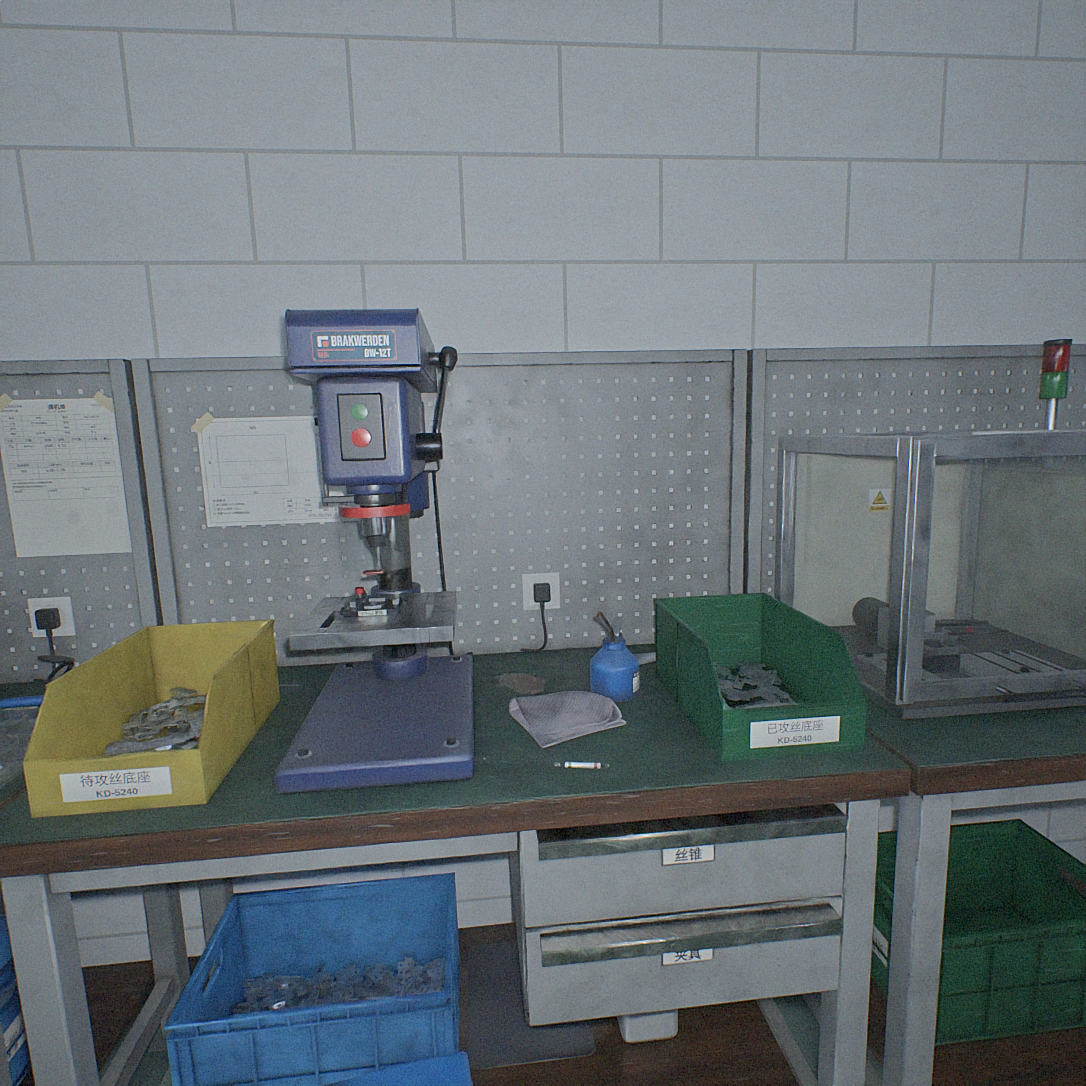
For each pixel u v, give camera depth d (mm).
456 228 1346
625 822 909
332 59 1275
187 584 1363
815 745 966
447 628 945
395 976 1381
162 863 867
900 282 1461
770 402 1436
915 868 984
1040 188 1462
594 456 1413
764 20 1348
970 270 1474
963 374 1473
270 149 1287
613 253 1386
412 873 1550
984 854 1501
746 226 1407
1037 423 1547
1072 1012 1228
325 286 1336
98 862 822
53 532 1318
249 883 1511
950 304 1481
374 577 1401
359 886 1352
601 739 1033
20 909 845
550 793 882
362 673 1247
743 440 1430
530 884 912
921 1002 1019
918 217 1443
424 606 1058
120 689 1078
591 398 1393
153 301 1306
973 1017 1206
